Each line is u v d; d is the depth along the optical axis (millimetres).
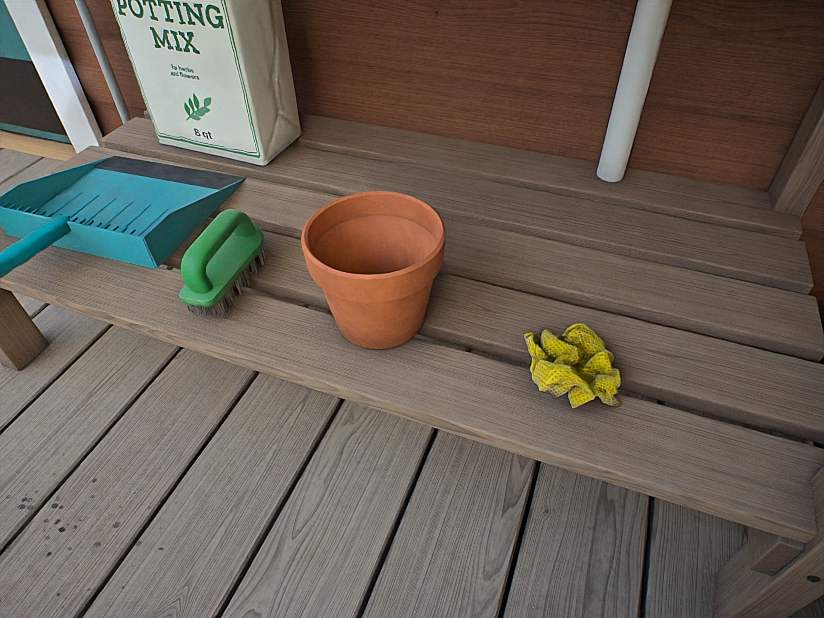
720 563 618
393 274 471
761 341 576
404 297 505
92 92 1182
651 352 558
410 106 935
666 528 648
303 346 572
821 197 786
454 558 629
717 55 718
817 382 527
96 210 753
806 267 648
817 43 671
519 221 722
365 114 975
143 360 850
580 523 655
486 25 801
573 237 702
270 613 590
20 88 1264
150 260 657
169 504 681
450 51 843
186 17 704
